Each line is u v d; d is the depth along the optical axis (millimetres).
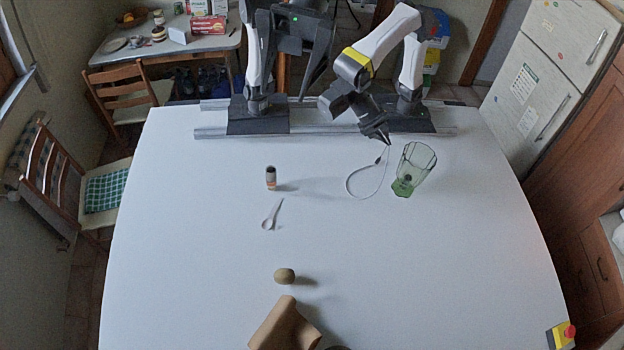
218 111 1012
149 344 544
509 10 2178
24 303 901
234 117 933
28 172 844
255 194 822
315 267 709
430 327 625
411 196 857
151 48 1539
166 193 796
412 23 632
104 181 1313
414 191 869
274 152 918
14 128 984
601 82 847
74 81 1552
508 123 1514
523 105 1372
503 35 2414
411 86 875
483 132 1069
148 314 588
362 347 594
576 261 1026
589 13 791
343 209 815
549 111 1184
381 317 640
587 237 972
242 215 779
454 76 2820
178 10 1804
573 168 1080
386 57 2582
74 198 1426
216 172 855
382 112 714
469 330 617
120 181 1324
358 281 693
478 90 2878
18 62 979
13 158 929
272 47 412
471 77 2785
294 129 941
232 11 1867
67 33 1379
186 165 861
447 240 774
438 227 799
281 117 962
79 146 1658
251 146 926
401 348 593
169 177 830
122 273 638
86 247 1518
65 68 1424
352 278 697
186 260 686
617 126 792
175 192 801
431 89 2762
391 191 863
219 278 669
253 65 770
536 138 1256
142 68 1297
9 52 911
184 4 1931
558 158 1180
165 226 735
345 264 718
